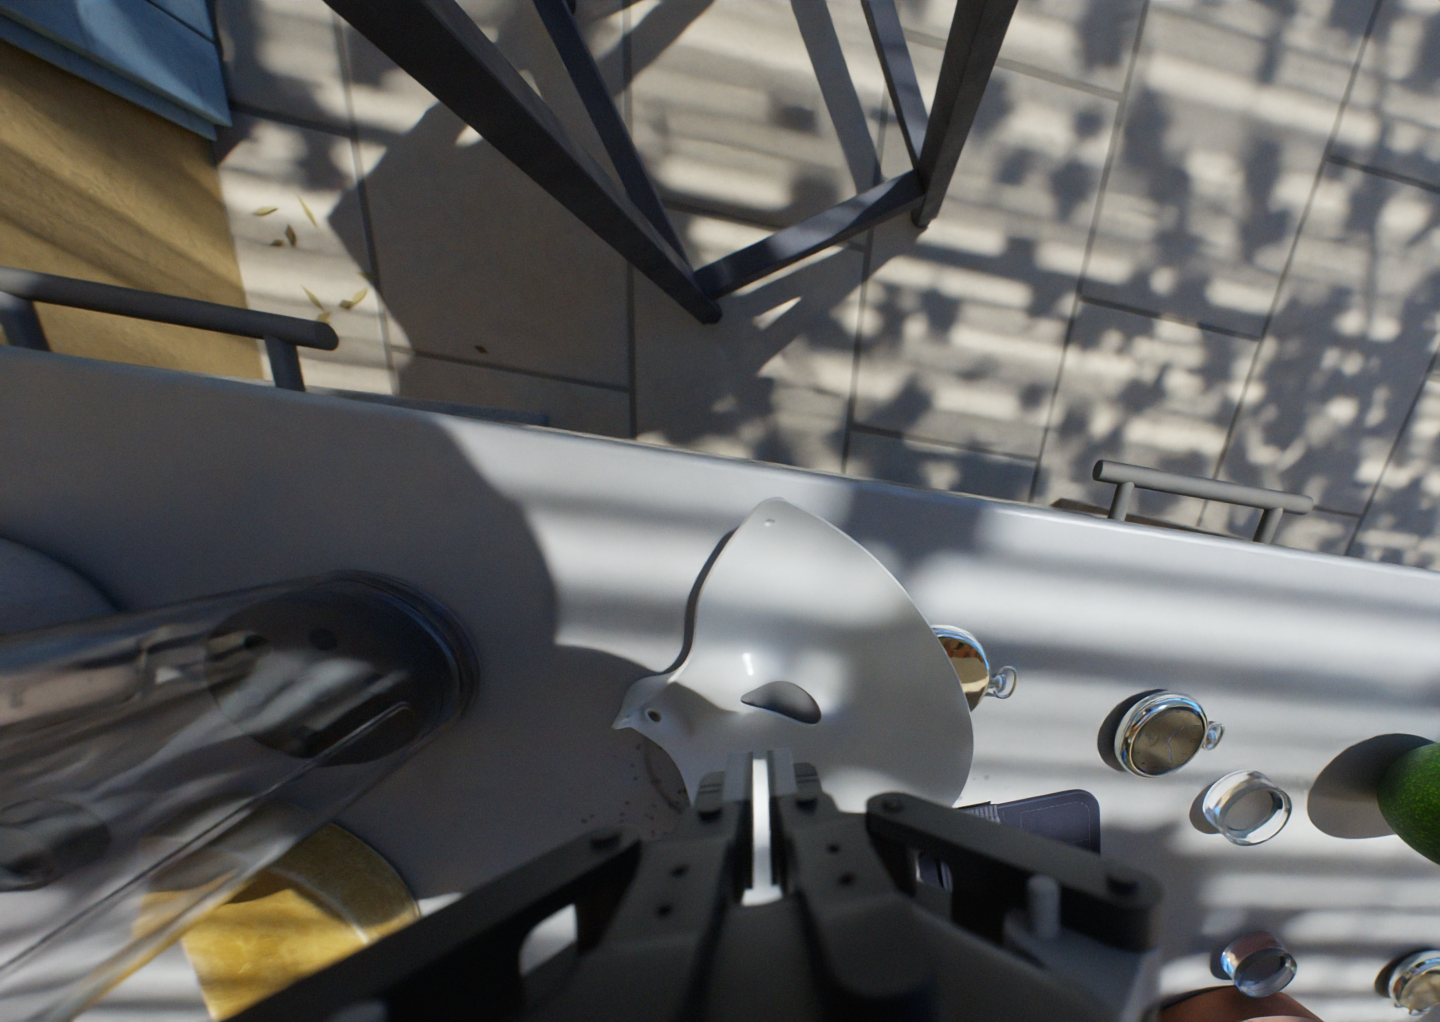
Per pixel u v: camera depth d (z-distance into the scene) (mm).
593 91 684
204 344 784
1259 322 1002
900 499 205
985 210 892
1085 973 70
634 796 240
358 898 219
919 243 898
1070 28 819
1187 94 865
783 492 200
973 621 227
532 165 395
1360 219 957
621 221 510
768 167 840
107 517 179
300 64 743
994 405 1003
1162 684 249
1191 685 251
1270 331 1009
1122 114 866
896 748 221
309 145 775
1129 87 855
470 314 866
